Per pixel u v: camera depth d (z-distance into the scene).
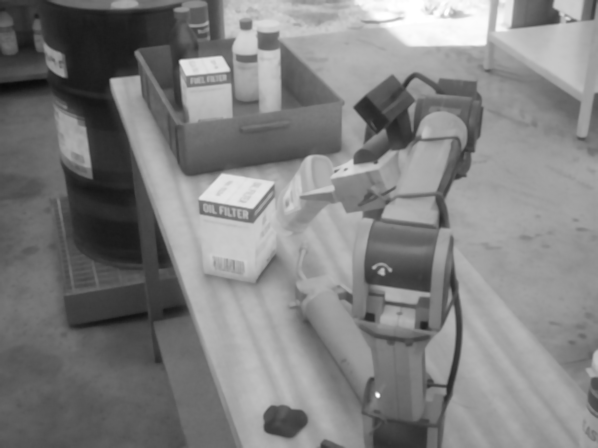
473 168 4.034
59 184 3.934
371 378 1.015
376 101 1.114
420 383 0.913
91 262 3.128
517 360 1.402
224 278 1.607
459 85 1.118
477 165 4.059
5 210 3.738
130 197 2.931
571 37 4.850
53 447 2.554
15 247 3.486
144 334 3.001
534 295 3.177
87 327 3.038
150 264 2.696
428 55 5.304
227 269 1.595
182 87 2.138
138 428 2.616
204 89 2.064
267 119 1.948
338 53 5.349
